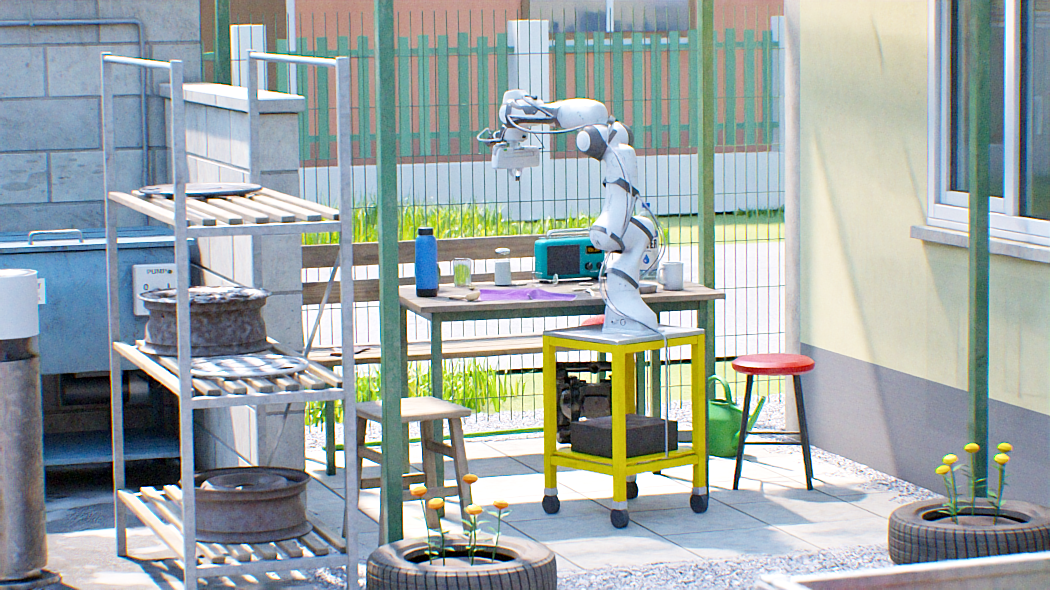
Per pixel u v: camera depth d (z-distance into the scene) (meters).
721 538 8.809
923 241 9.534
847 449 10.228
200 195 8.311
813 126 10.384
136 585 8.219
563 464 9.167
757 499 9.471
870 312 9.977
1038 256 8.657
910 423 9.702
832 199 10.249
